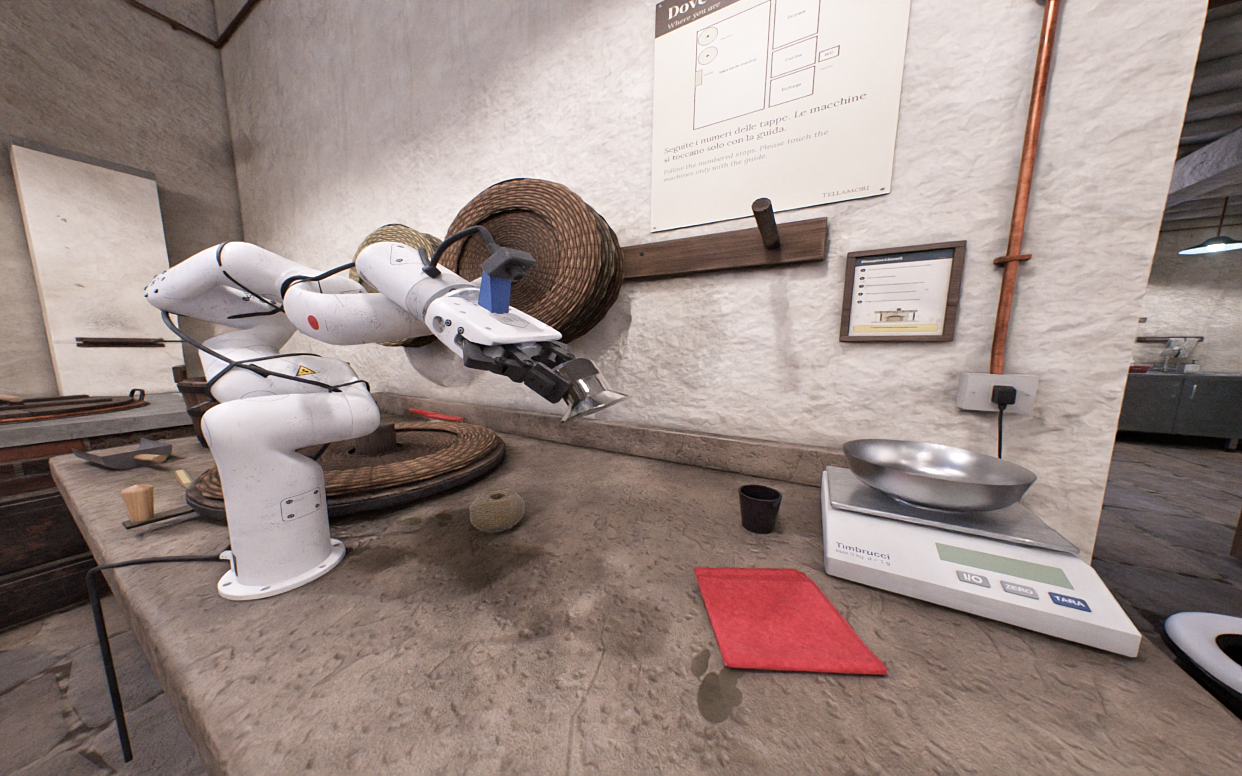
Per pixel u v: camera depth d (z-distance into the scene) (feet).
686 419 3.096
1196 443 11.197
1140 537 5.588
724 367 2.885
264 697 0.998
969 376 2.047
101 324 5.639
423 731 0.912
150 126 6.302
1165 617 3.938
